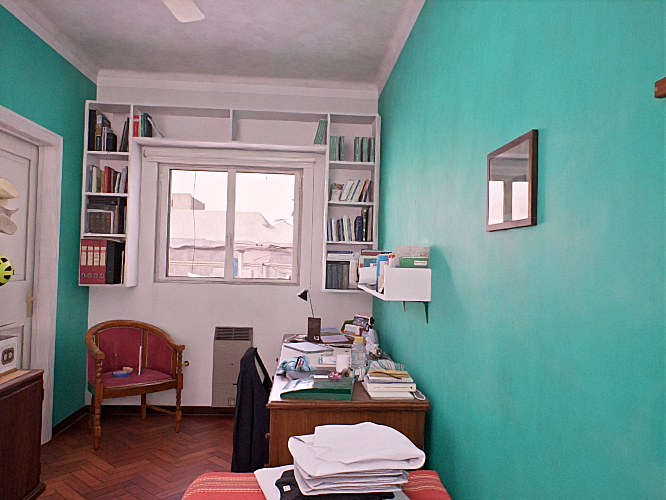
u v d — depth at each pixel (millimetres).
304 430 2359
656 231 930
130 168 4162
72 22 3517
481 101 1879
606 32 1104
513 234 1559
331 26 3467
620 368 1022
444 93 2385
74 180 4048
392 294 2514
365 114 4301
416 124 2967
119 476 3170
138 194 4375
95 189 4154
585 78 1182
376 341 3551
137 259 4399
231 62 4162
